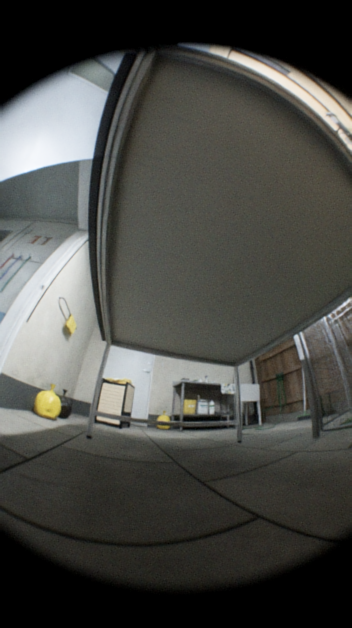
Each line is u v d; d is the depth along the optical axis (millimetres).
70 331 1683
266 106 111
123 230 485
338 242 398
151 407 2522
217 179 331
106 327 1008
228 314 865
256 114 141
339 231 360
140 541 83
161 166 306
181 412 2174
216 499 246
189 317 910
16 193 1134
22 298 871
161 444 1035
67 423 1028
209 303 798
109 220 436
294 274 583
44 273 1059
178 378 2996
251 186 332
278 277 613
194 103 141
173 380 2941
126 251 561
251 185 329
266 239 476
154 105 146
